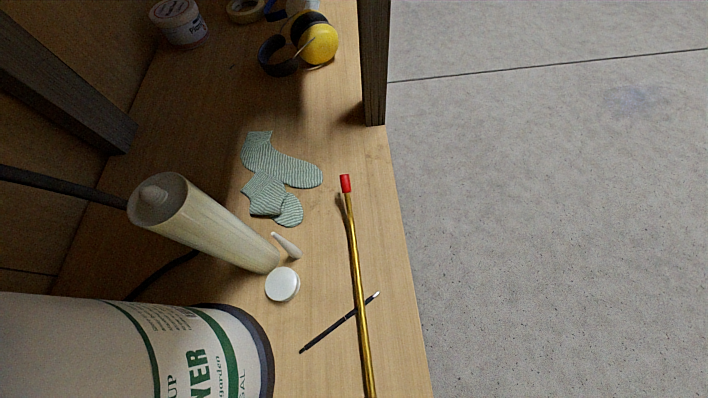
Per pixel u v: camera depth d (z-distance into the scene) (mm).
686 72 762
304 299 371
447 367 470
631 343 467
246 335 315
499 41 880
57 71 407
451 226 592
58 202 440
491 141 692
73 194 201
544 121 711
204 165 493
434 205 618
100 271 410
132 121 539
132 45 628
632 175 620
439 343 488
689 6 905
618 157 645
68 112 417
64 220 446
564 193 610
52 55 402
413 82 815
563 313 497
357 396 315
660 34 846
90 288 398
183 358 199
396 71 843
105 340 153
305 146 498
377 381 321
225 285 387
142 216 200
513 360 468
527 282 527
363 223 418
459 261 555
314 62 583
